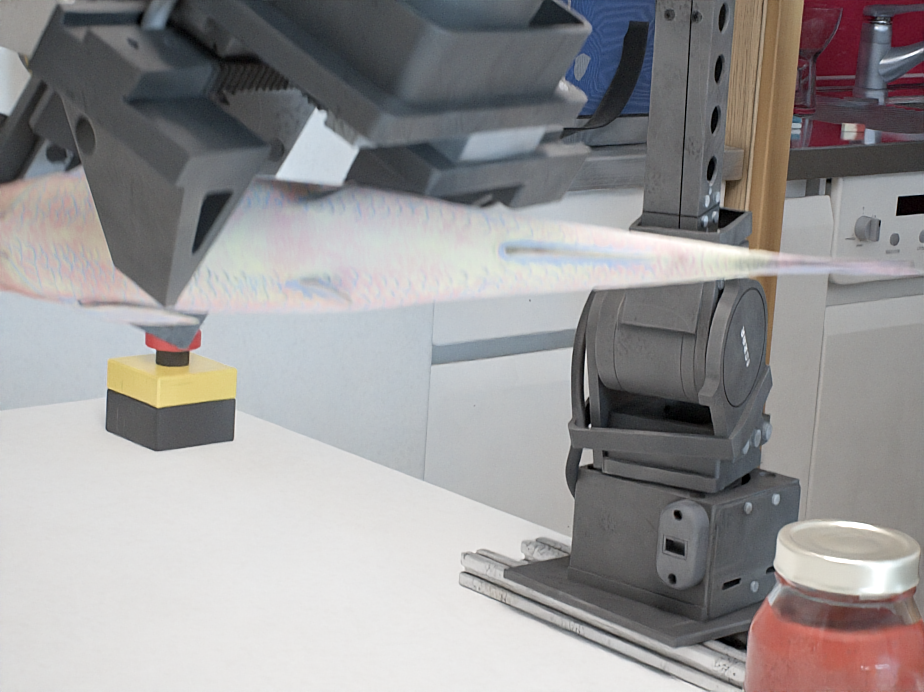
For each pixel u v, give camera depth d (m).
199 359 1.679
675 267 0.521
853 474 3.048
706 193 1.231
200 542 1.430
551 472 2.701
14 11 0.689
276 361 2.333
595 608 1.274
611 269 0.520
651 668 1.260
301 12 0.499
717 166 1.240
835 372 2.980
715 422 1.241
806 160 2.828
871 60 3.581
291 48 0.488
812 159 2.835
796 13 2.748
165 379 1.619
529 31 0.524
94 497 1.510
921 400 3.112
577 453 1.287
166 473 1.577
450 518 1.514
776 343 2.891
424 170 0.525
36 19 0.691
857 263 0.504
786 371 2.915
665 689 1.230
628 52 2.670
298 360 2.352
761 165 2.772
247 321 2.299
